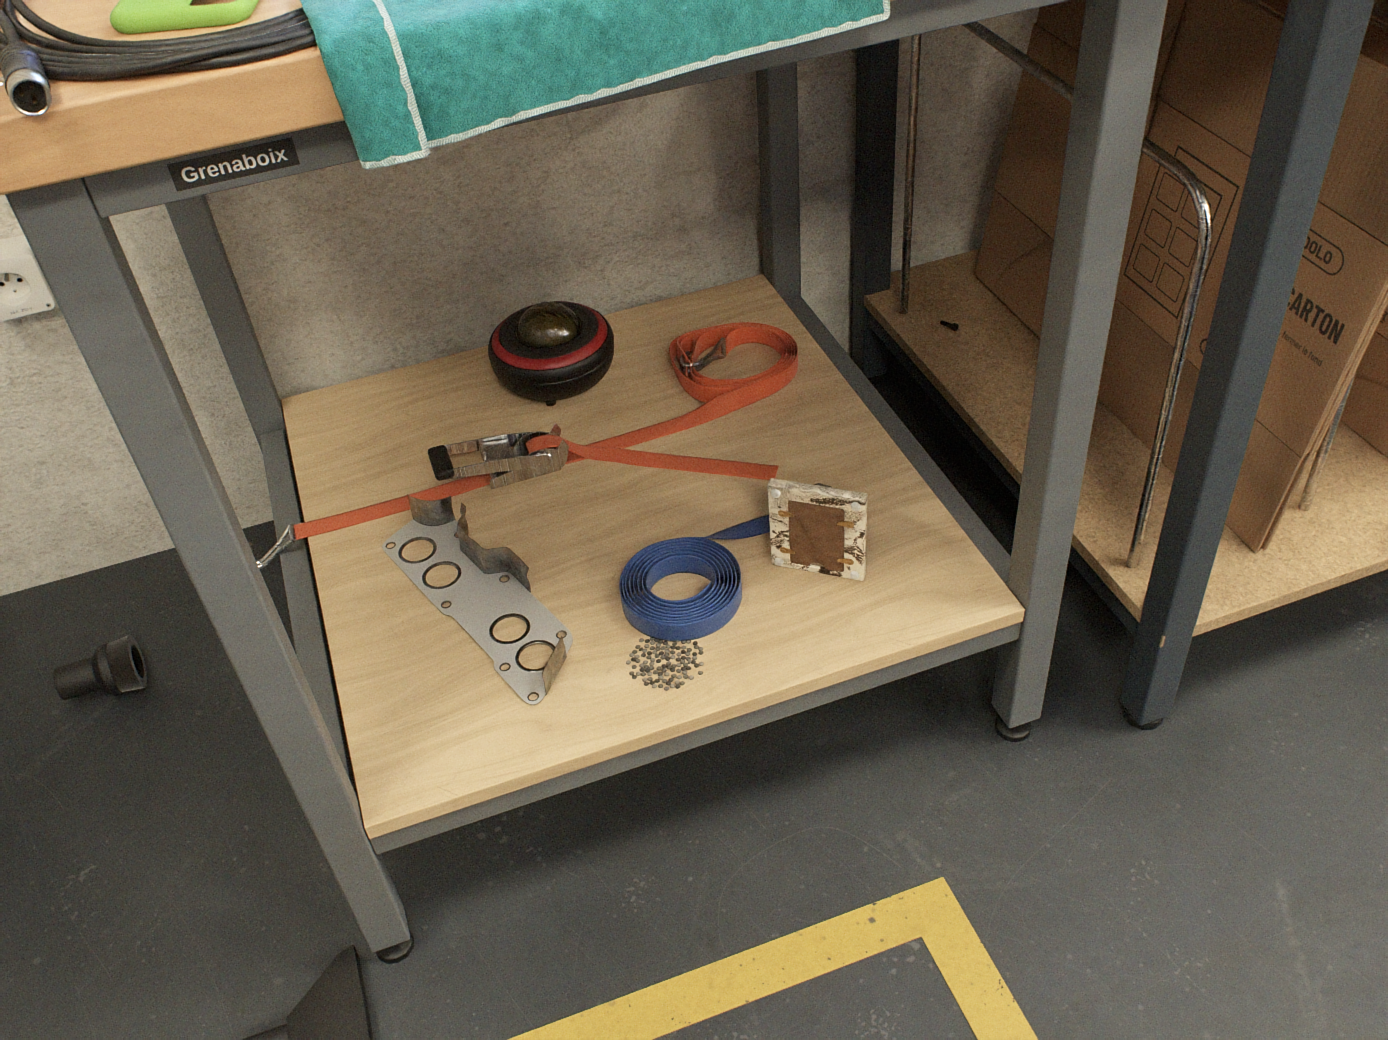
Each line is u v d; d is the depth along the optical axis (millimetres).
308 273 1565
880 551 1329
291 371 1641
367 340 1650
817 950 1241
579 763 1169
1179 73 1361
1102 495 1454
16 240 1412
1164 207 1415
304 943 1289
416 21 682
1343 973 1187
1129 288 1493
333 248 1555
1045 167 1607
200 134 675
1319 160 951
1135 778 1360
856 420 1492
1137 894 1261
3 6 757
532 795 1180
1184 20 1347
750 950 1247
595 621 1286
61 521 1664
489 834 1369
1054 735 1409
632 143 1603
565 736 1181
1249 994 1179
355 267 1581
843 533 1260
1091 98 914
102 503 1668
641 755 1198
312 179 1493
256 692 977
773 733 1440
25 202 696
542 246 1651
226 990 1258
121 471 1648
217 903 1331
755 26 735
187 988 1263
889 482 1408
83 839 1403
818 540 1279
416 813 1135
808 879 1300
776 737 1435
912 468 1422
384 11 682
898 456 1439
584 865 1332
